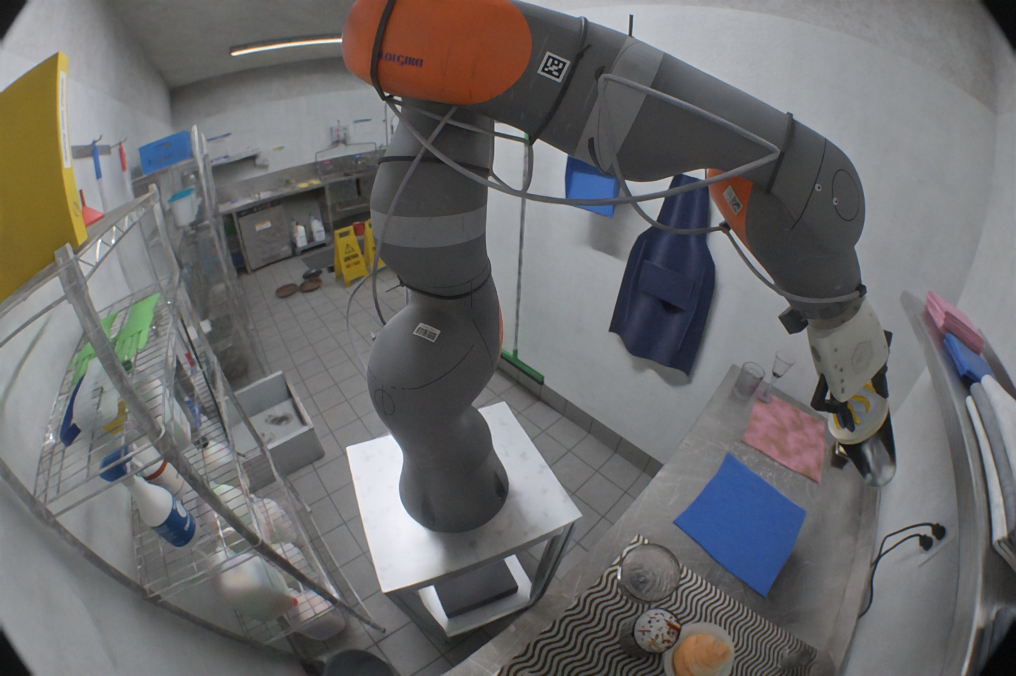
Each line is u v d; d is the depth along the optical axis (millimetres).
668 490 759
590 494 1704
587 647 473
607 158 275
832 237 201
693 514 695
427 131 332
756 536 620
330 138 4280
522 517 676
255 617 614
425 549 607
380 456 786
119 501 437
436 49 205
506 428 877
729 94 201
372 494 700
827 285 248
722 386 1063
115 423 392
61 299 166
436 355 439
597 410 1912
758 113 193
